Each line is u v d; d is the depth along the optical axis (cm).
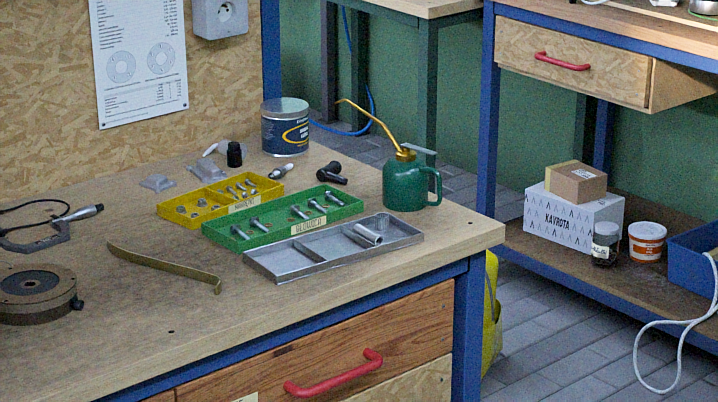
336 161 221.1
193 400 173.0
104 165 221.4
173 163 226.6
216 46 229.1
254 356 178.6
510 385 321.1
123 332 169.3
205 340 168.5
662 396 316.3
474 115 445.9
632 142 393.4
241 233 195.9
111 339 167.6
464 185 444.3
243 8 223.6
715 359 333.2
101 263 188.8
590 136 402.3
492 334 317.4
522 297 366.1
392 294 192.6
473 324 207.5
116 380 160.9
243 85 235.7
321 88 501.5
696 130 373.4
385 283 187.9
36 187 214.0
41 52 207.0
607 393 317.6
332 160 227.9
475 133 447.9
